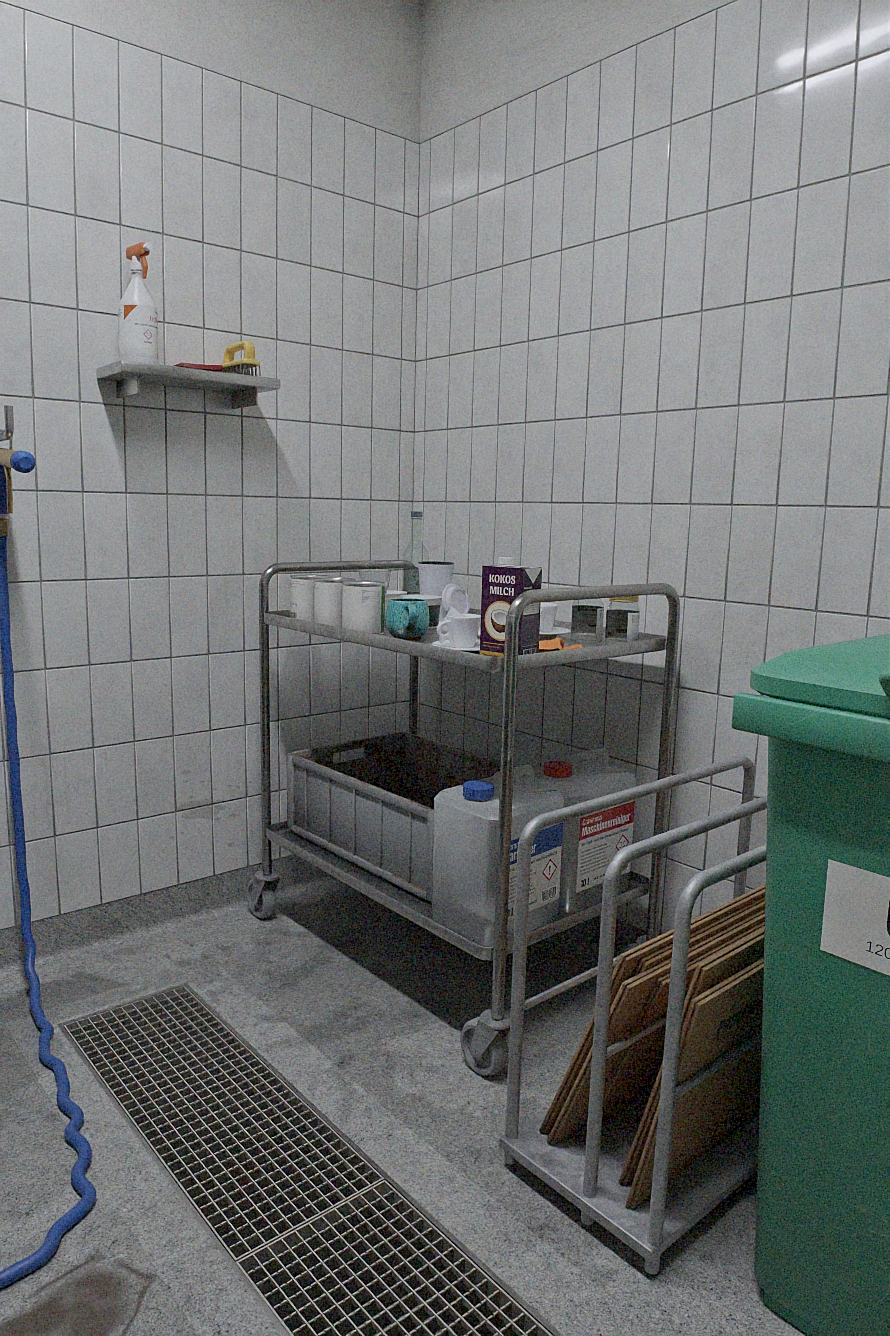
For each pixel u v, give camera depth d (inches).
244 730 95.29
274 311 90.53
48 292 76.26
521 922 55.77
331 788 86.51
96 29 75.31
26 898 79.20
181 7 79.71
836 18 62.75
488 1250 51.97
